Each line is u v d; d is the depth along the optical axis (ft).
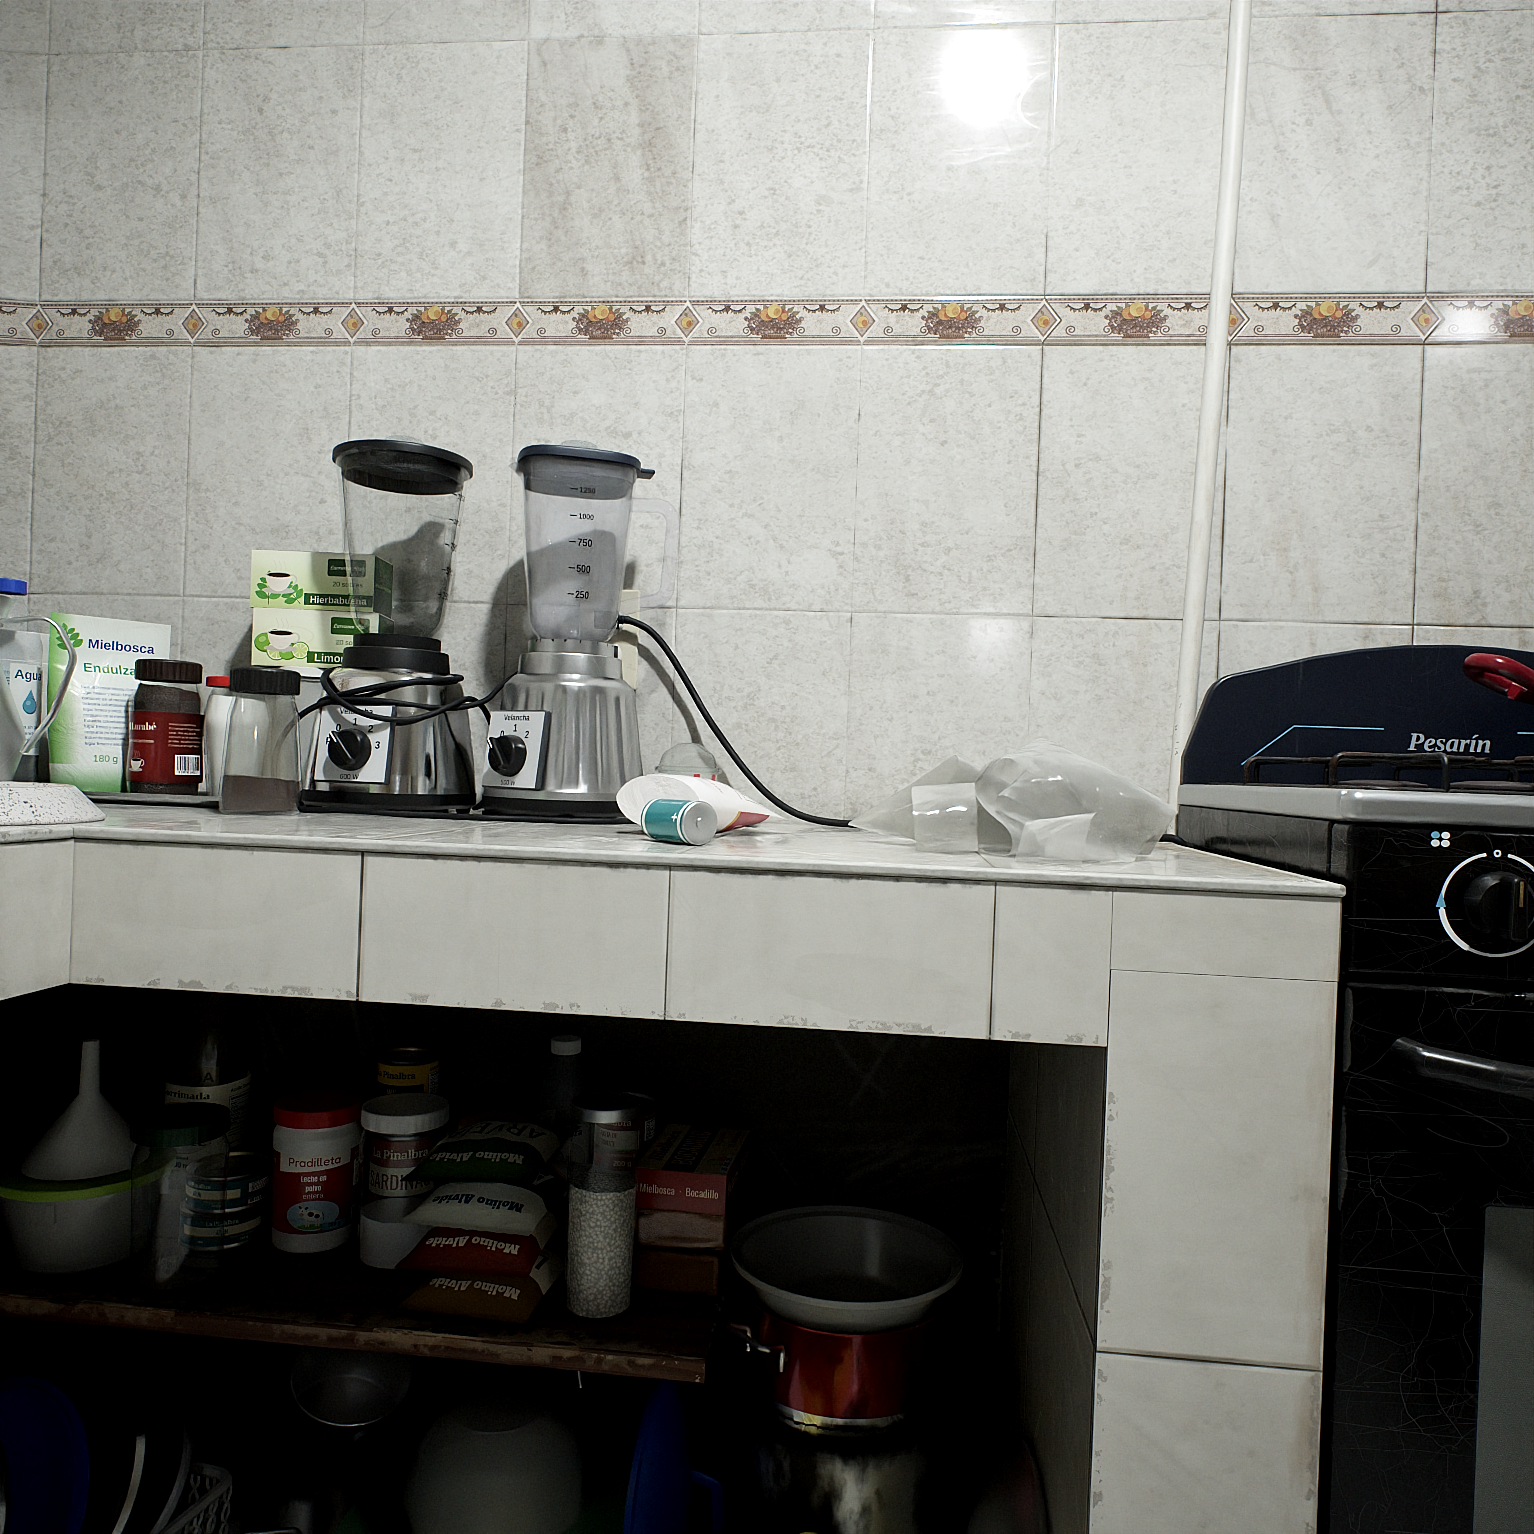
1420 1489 2.431
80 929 2.610
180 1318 3.458
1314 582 3.997
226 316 4.422
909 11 4.148
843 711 4.169
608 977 2.481
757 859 2.443
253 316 4.410
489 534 4.310
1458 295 3.949
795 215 4.191
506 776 3.692
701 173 4.228
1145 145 4.060
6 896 2.418
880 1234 4.151
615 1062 4.255
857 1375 3.426
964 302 4.126
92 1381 3.998
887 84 4.156
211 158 4.430
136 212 4.462
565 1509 3.677
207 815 3.295
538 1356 3.342
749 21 4.210
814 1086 4.177
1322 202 3.996
